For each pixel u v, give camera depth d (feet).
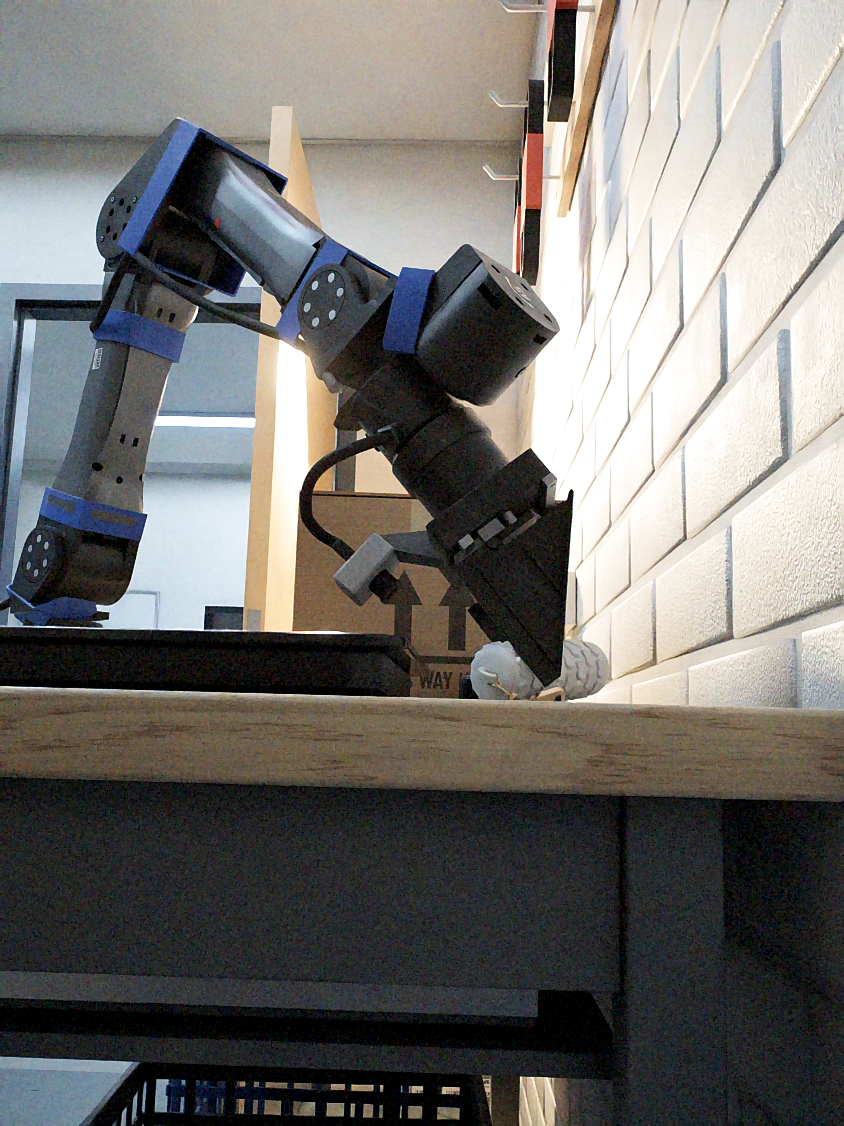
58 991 1.692
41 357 16.022
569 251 5.389
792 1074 1.709
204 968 1.551
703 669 2.355
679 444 2.706
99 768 1.416
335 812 1.584
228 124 9.732
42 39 8.603
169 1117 3.586
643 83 3.317
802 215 1.751
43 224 9.912
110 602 2.737
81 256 9.848
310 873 1.570
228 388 17.220
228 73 8.978
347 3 8.077
